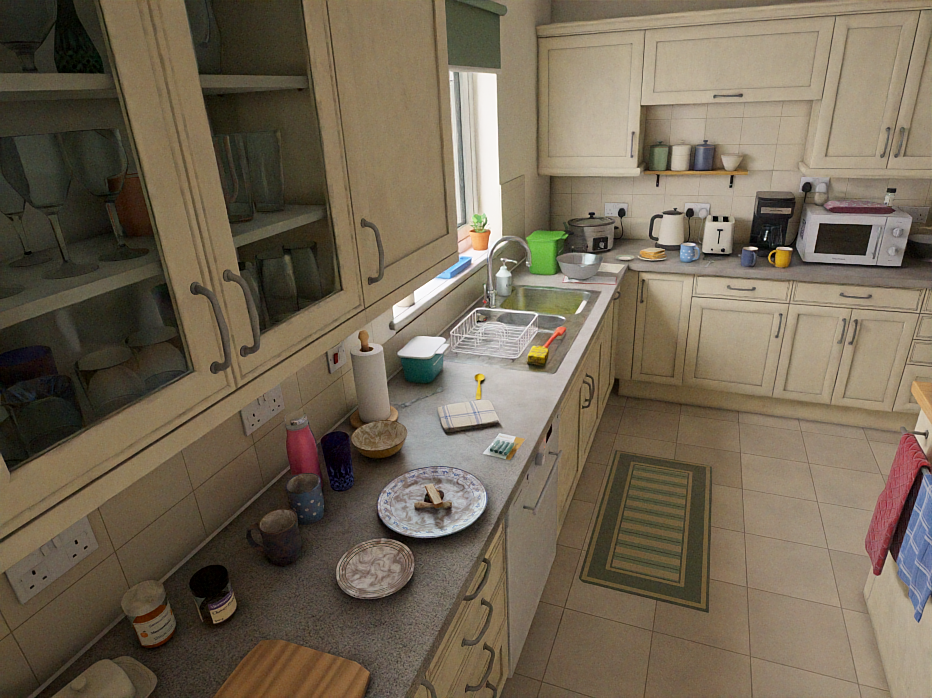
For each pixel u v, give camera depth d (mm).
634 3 3294
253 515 1401
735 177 3450
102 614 1089
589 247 3488
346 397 1813
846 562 2344
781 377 3254
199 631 1091
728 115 3336
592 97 3290
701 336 3340
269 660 1009
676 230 3461
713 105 3344
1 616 916
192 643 1066
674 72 3089
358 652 1035
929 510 1549
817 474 2885
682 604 2195
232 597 1109
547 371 2047
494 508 1384
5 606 921
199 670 1013
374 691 964
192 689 980
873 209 2960
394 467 1559
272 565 1244
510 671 1814
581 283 2975
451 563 1226
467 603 1341
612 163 3384
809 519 2590
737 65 2971
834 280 2926
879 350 3017
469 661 1408
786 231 3328
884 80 2769
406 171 1390
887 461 2951
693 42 3003
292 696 944
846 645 1995
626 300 3413
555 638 2090
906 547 1677
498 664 1706
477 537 1295
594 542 2522
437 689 1216
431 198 1532
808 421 3342
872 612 2073
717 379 3405
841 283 2953
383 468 1557
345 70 1105
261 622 1105
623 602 2223
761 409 3425
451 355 2231
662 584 2286
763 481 2857
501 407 1832
